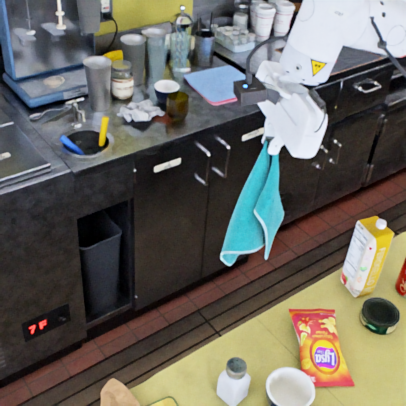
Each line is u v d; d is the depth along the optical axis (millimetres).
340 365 1187
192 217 2259
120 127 1974
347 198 3246
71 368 2255
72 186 1799
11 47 2014
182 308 2533
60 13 1966
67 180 1773
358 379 1185
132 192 1979
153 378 1155
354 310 1333
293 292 2651
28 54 2064
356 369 1204
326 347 1200
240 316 2518
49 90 2054
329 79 2421
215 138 2091
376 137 2977
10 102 2059
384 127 2912
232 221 1014
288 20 2636
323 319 1243
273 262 2799
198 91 2208
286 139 887
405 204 3237
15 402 2126
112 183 1899
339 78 2461
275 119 922
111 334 2397
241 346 1231
